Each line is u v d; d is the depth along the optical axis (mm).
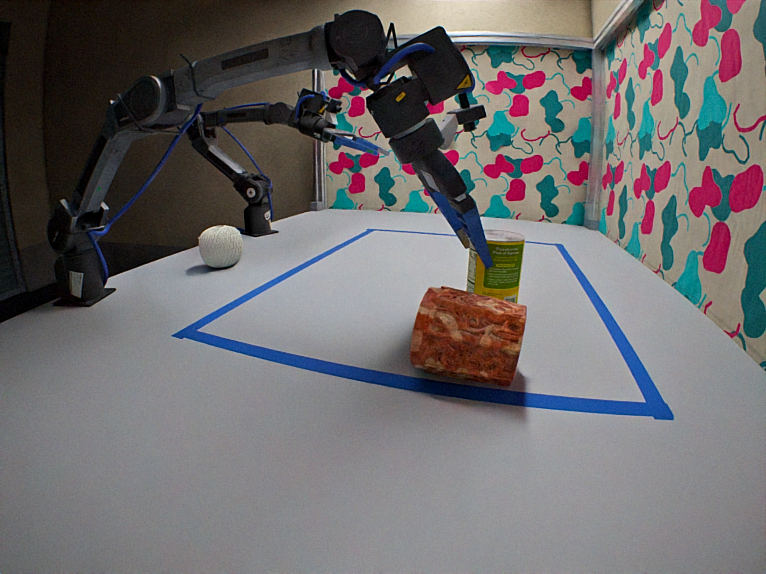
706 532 129
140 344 364
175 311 459
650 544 136
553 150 1135
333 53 338
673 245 564
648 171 685
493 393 299
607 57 911
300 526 173
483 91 1145
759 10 211
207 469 207
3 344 316
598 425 246
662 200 615
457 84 337
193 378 310
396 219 1199
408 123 353
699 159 456
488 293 454
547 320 441
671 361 322
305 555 155
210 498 184
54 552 111
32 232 2436
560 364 339
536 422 258
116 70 1881
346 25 312
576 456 218
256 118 860
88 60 1938
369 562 153
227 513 175
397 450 237
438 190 382
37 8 1776
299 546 160
